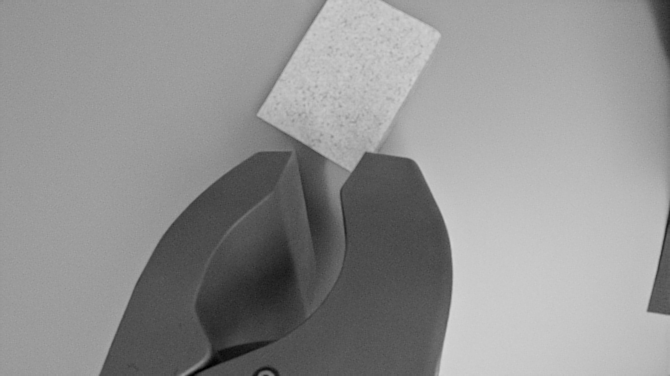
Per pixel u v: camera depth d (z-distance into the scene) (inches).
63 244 10.78
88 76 10.83
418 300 3.81
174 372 3.46
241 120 10.25
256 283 5.38
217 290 4.51
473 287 9.52
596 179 9.24
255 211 5.00
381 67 8.99
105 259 10.60
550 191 9.38
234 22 10.36
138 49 10.66
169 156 10.45
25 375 10.92
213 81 10.37
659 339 8.86
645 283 8.99
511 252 9.45
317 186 10.00
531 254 9.39
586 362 9.11
